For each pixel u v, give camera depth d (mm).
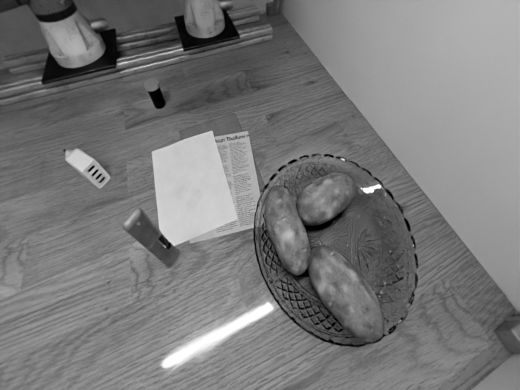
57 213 385
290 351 293
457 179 353
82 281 332
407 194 415
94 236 366
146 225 257
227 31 627
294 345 296
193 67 603
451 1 301
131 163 440
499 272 330
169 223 378
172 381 276
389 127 454
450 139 348
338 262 291
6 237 363
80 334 299
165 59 595
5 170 427
